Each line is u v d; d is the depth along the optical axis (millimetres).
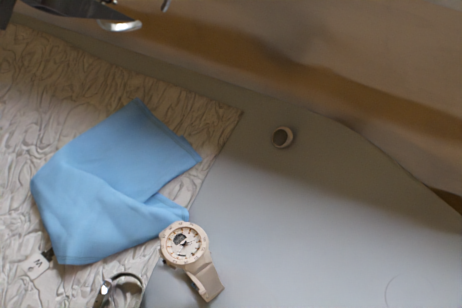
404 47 885
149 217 890
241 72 1053
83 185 906
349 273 893
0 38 1005
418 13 829
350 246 903
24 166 948
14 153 954
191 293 892
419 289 884
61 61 991
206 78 979
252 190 929
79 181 907
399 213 913
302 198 923
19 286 901
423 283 886
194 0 954
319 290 888
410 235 904
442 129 994
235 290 891
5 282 903
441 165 1067
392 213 913
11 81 985
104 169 939
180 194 929
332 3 866
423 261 894
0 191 939
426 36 856
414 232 905
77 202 901
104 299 867
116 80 980
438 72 901
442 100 943
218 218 919
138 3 1004
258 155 942
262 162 939
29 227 924
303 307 882
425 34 853
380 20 861
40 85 982
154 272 902
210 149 946
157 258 905
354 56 933
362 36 896
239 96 968
